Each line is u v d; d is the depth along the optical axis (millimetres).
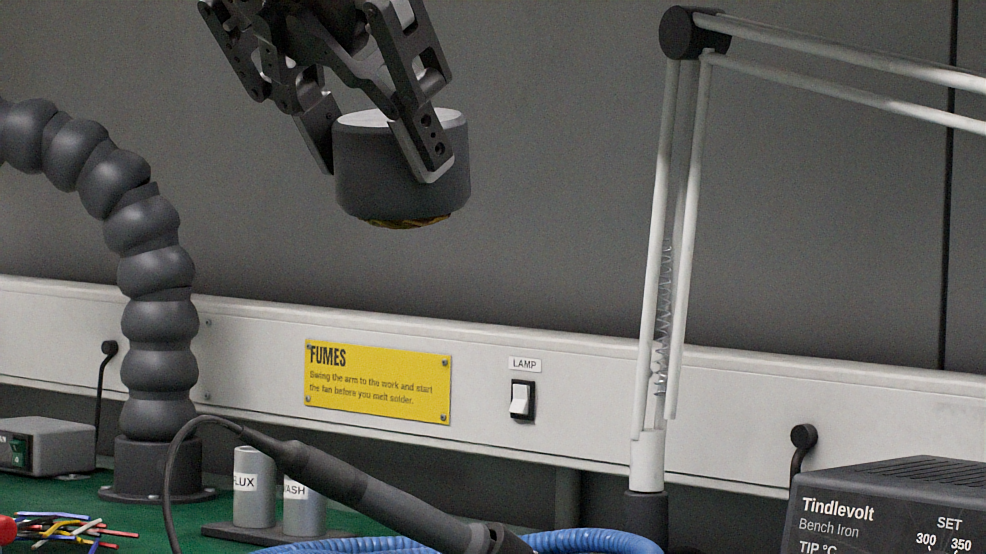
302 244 2074
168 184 2182
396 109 1204
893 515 1350
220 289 2143
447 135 1244
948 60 1664
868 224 1709
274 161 2093
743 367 1686
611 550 1636
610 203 1857
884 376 1613
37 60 2295
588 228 1872
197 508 1925
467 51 1946
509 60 1917
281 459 1217
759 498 1778
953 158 1663
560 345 1792
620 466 1760
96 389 2135
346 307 2043
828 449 1641
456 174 1252
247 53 1267
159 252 1947
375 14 1165
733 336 1788
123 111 2218
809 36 1531
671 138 1621
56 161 1945
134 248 1948
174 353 1955
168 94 2178
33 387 2192
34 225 2307
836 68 1722
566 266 1887
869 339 1712
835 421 1637
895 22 1689
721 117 1787
